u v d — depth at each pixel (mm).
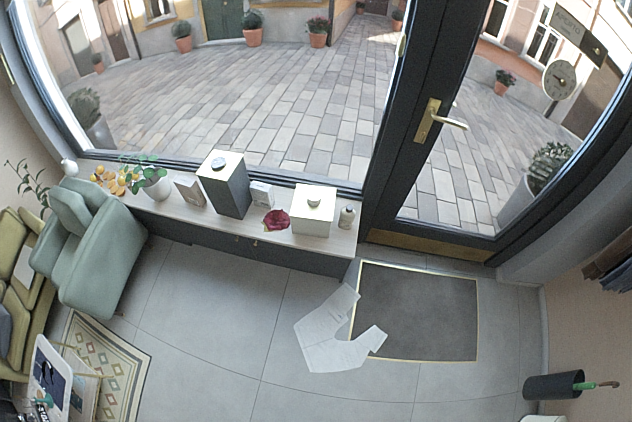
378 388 1060
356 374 1110
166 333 1164
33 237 979
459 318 1269
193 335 1181
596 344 555
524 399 866
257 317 1277
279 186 1223
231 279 1397
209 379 1046
